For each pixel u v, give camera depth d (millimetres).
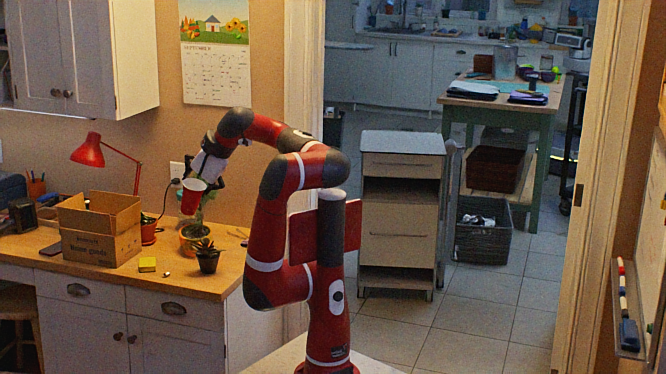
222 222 3122
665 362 1821
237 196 3062
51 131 3265
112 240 2649
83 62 2761
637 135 2499
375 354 3599
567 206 5470
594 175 2571
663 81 2255
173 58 2969
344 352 2224
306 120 2852
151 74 2962
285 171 1918
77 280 2735
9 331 3337
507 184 5231
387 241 4002
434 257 4014
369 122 8075
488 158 5678
